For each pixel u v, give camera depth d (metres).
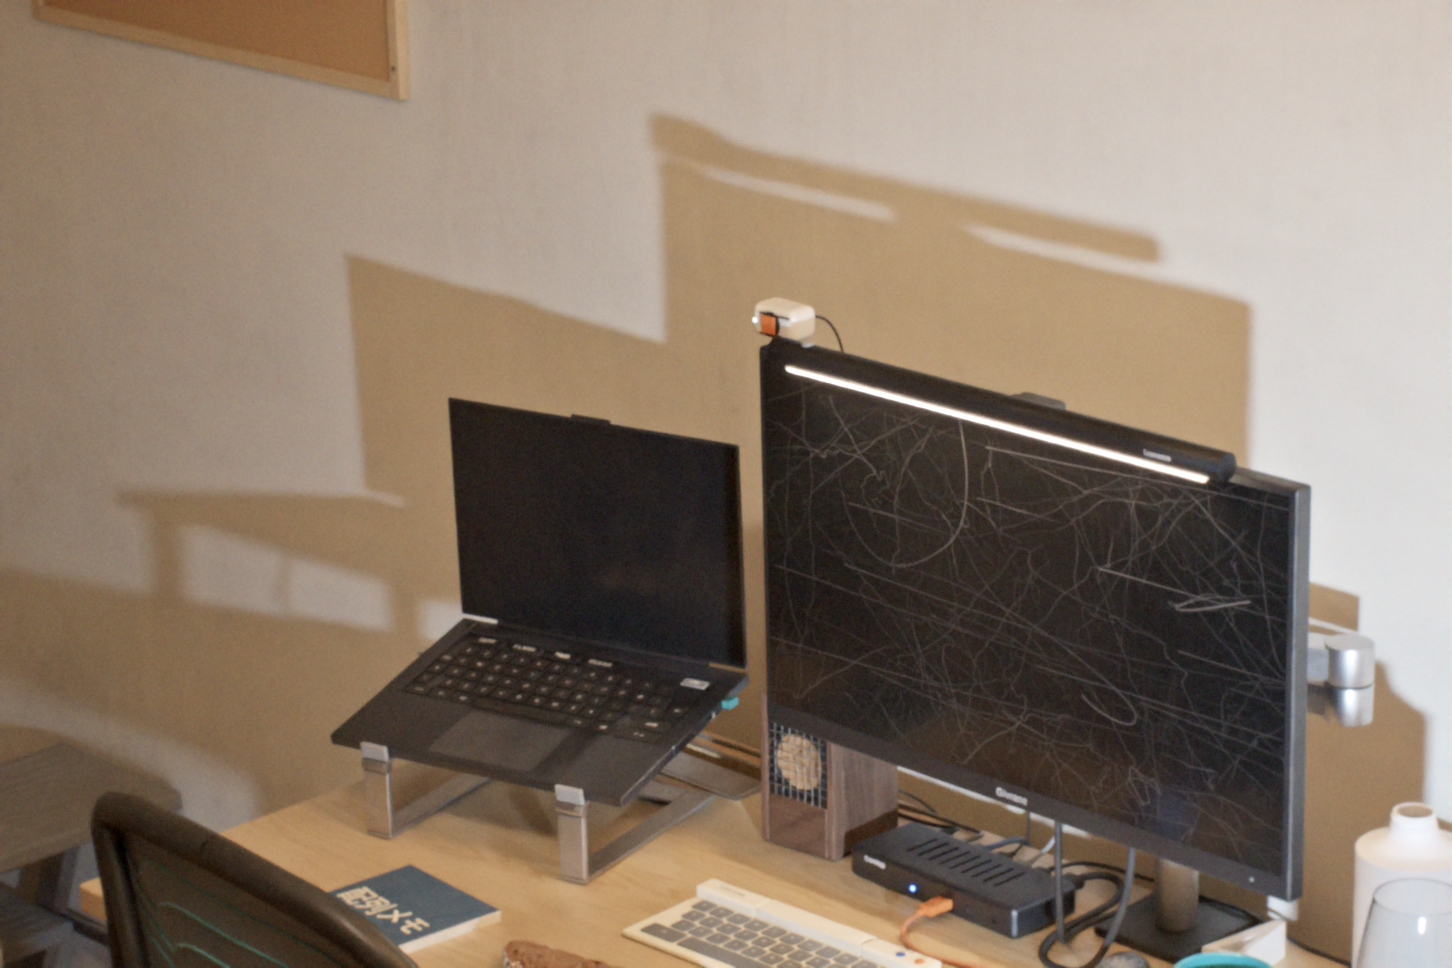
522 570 3.559
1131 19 3.172
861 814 3.405
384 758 3.432
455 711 3.472
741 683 3.459
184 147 4.118
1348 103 3.038
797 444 3.201
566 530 3.518
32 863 4.666
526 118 3.723
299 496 4.119
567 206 3.711
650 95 3.594
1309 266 3.103
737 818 3.488
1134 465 2.947
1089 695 3.036
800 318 3.166
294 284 4.039
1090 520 2.992
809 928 3.233
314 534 4.116
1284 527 2.858
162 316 4.217
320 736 4.193
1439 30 2.962
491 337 3.836
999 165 3.311
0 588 4.573
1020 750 3.103
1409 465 3.079
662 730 3.403
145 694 4.411
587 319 3.729
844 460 3.166
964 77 3.315
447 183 3.828
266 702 4.249
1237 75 3.109
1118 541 2.976
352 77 3.871
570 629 3.551
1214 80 3.126
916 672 3.166
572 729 3.421
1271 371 3.155
